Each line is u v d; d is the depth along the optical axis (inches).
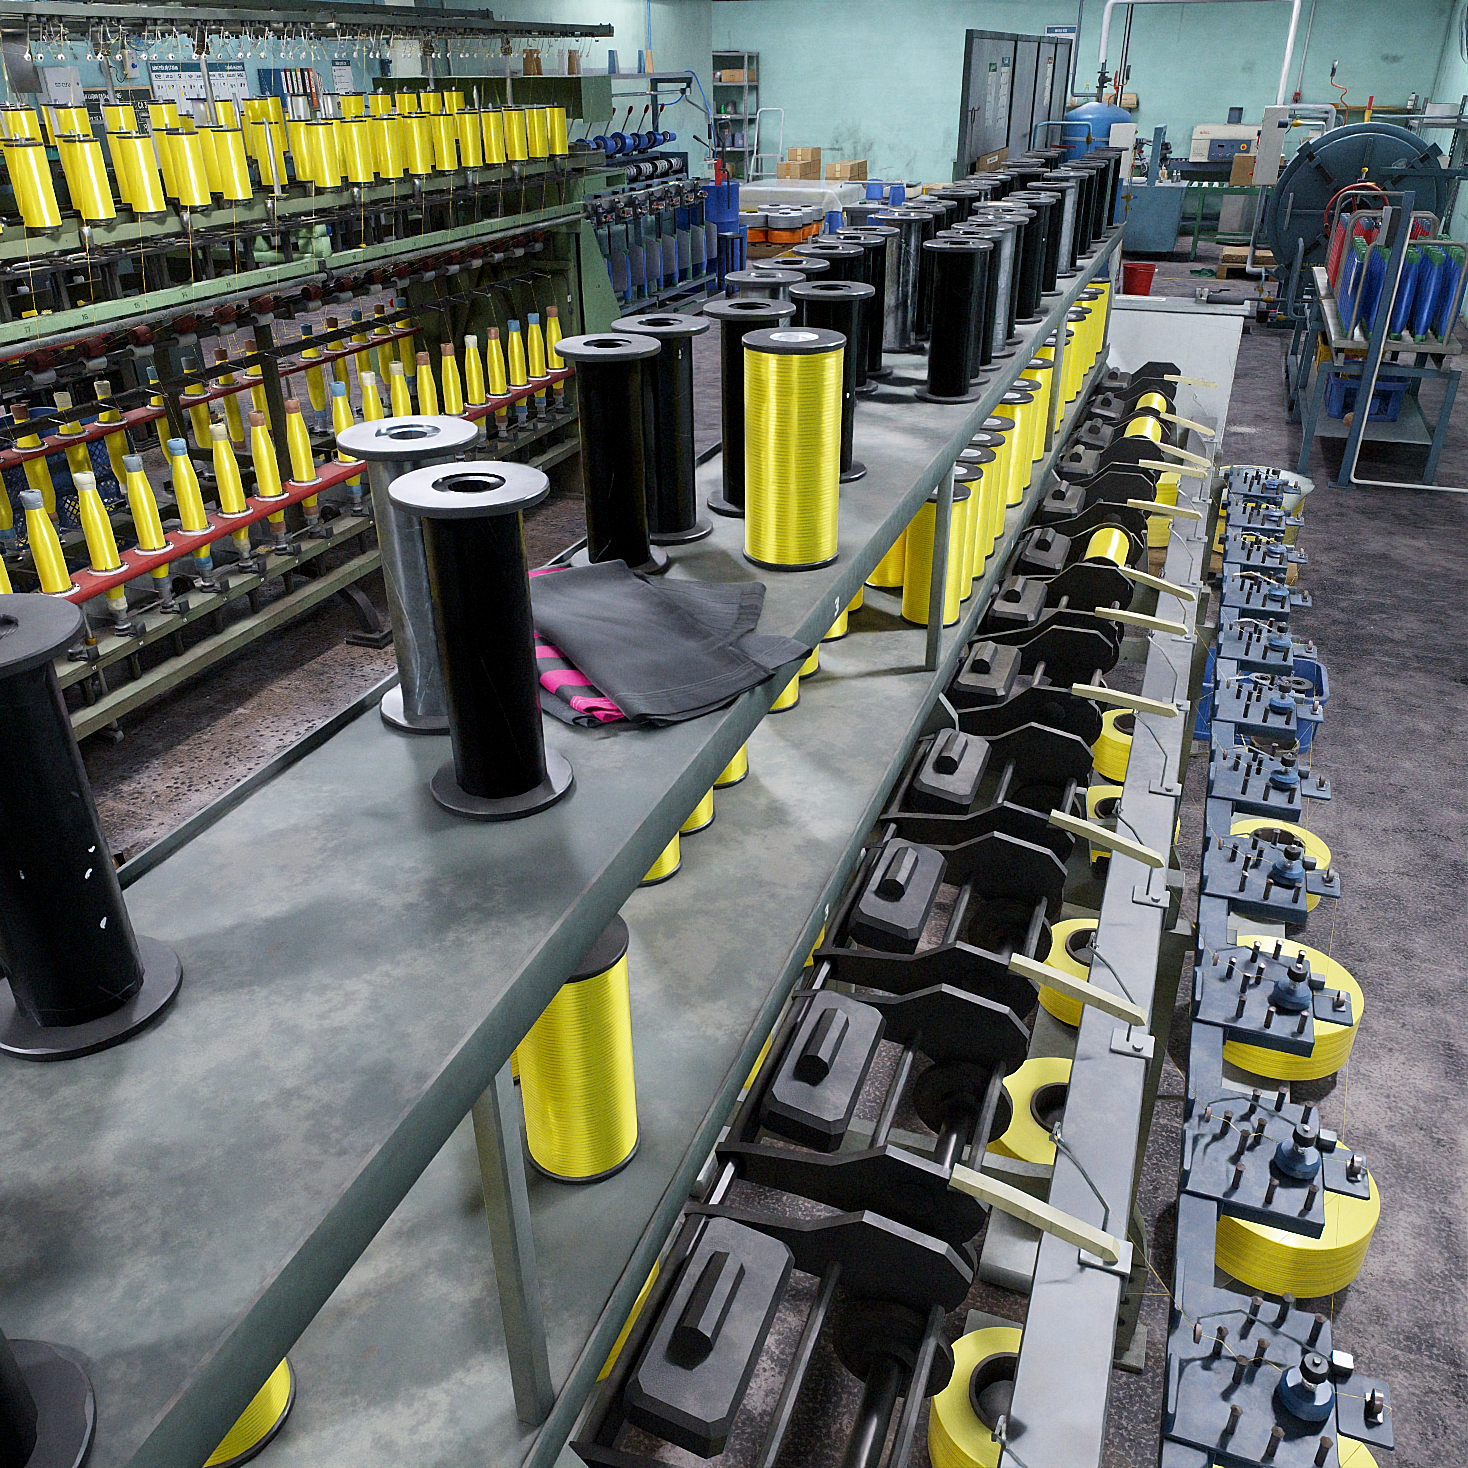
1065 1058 98.40
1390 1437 38.75
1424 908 118.35
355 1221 18.28
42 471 156.86
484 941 23.48
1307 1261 76.18
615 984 31.00
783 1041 42.77
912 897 48.26
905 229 67.60
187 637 176.21
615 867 25.51
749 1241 34.14
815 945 105.88
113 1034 20.97
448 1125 20.51
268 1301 16.56
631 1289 30.87
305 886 25.08
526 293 216.80
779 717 56.86
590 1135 32.57
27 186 112.46
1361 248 228.16
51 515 159.67
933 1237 37.08
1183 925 63.28
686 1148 34.36
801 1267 35.90
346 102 171.82
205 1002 22.00
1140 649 141.49
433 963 22.91
